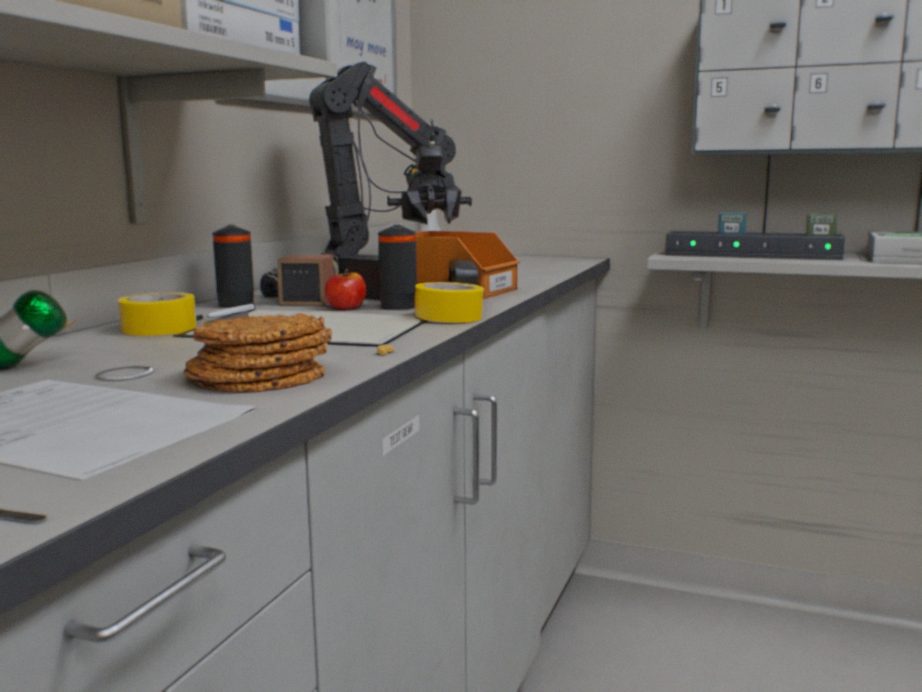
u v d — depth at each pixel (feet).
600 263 6.864
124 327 4.017
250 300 4.798
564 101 7.118
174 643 2.256
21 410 2.738
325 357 3.496
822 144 5.854
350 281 4.594
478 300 4.265
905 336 6.532
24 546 1.757
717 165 6.780
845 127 5.782
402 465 3.570
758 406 7.040
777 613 7.131
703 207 6.883
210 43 3.474
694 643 6.693
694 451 7.312
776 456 7.068
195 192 4.937
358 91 5.323
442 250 5.041
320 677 3.025
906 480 6.737
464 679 4.521
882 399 6.682
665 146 6.895
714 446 7.240
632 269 7.193
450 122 7.518
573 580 7.730
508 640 5.264
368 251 6.915
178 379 3.149
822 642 6.692
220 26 3.779
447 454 4.055
